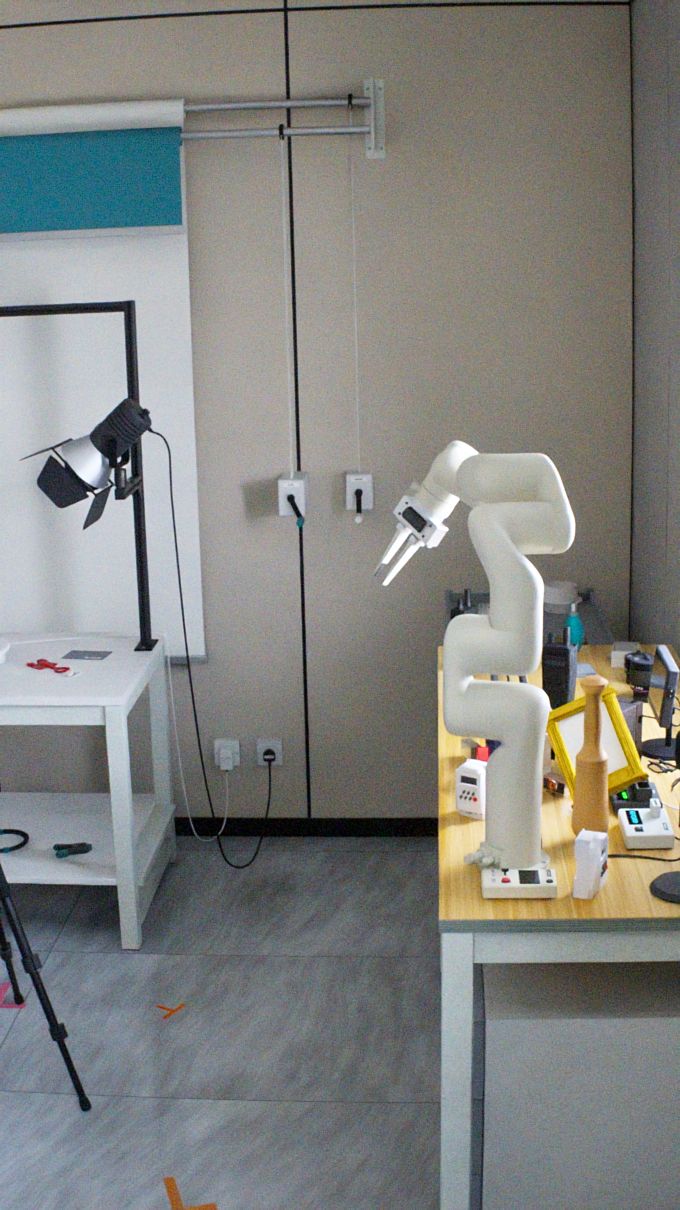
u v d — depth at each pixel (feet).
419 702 16.121
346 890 15.158
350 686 16.134
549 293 14.996
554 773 9.396
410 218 14.919
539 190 14.756
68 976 13.460
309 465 15.598
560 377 15.190
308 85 14.671
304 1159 10.611
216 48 14.644
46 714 13.467
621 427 15.264
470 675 8.164
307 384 15.399
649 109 13.396
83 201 14.571
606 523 15.512
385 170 14.822
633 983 8.575
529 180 14.740
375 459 15.533
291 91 14.698
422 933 14.159
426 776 16.315
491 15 14.371
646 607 14.524
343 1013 12.711
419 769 16.301
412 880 15.346
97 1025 12.583
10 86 14.872
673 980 8.583
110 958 13.802
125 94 14.817
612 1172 8.434
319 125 14.760
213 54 14.661
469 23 14.407
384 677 16.083
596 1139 8.387
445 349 15.210
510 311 15.069
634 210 15.025
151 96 14.805
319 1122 11.082
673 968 8.728
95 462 13.561
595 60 14.401
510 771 8.086
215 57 14.667
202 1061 11.989
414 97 14.625
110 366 15.240
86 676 13.974
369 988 13.134
